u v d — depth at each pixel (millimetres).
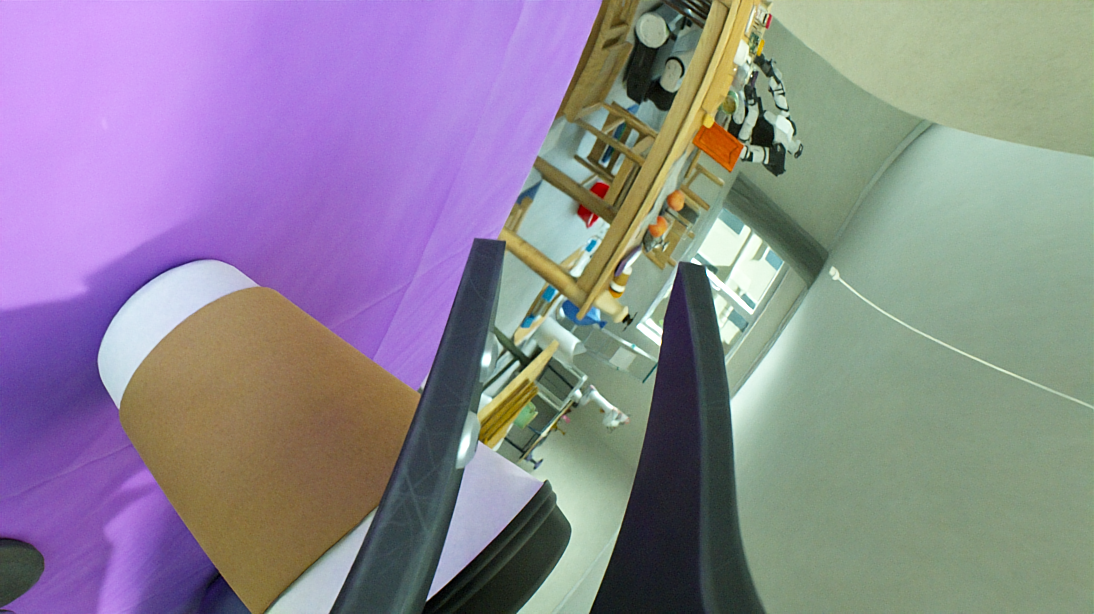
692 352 66
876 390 2524
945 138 3729
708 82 1835
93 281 145
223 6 126
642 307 7201
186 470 128
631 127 3626
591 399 7202
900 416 2276
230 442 125
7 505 171
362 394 130
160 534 266
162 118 132
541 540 105
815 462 2596
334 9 149
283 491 116
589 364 7920
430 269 288
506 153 276
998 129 2083
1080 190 2568
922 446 2099
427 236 264
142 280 157
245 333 141
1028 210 2641
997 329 2246
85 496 200
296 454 119
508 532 103
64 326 146
